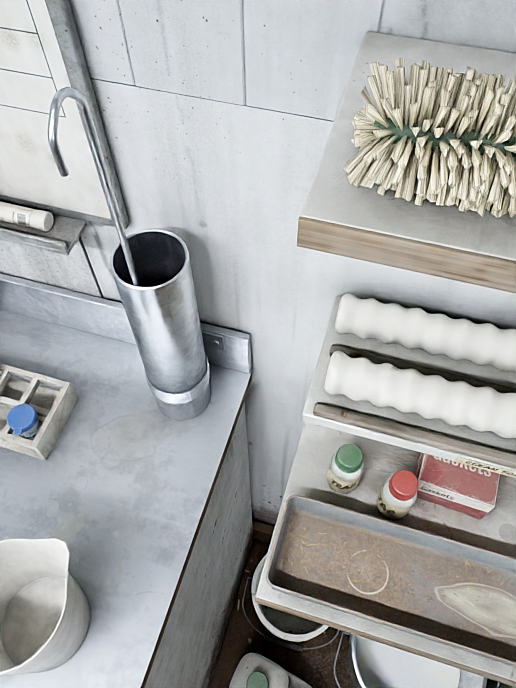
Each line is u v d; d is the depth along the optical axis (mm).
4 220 670
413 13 403
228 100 504
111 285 809
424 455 760
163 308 606
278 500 1365
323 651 1472
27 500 772
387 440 587
